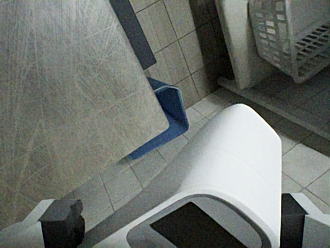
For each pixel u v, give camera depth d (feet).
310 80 4.256
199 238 0.273
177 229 0.272
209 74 4.860
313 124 3.268
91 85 0.798
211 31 4.513
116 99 0.851
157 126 0.960
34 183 0.852
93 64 0.775
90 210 3.936
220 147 0.266
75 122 0.825
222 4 3.584
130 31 1.025
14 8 0.643
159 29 4.119
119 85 0.835
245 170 0.256
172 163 0.300
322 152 3.198
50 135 0.809
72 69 0.757
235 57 4.038
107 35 0.758
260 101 4.005
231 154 0.260
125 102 0.868
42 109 0.768
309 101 3.916
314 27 4.323
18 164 0.805
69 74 0.759
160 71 4.424
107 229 0.308
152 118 0.937
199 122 4.523
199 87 4.887
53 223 0.296
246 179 0.250
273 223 0.247
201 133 0.307
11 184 0.822
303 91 4.125
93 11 0.718
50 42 0.705
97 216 3.794
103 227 0.322
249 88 4.421
